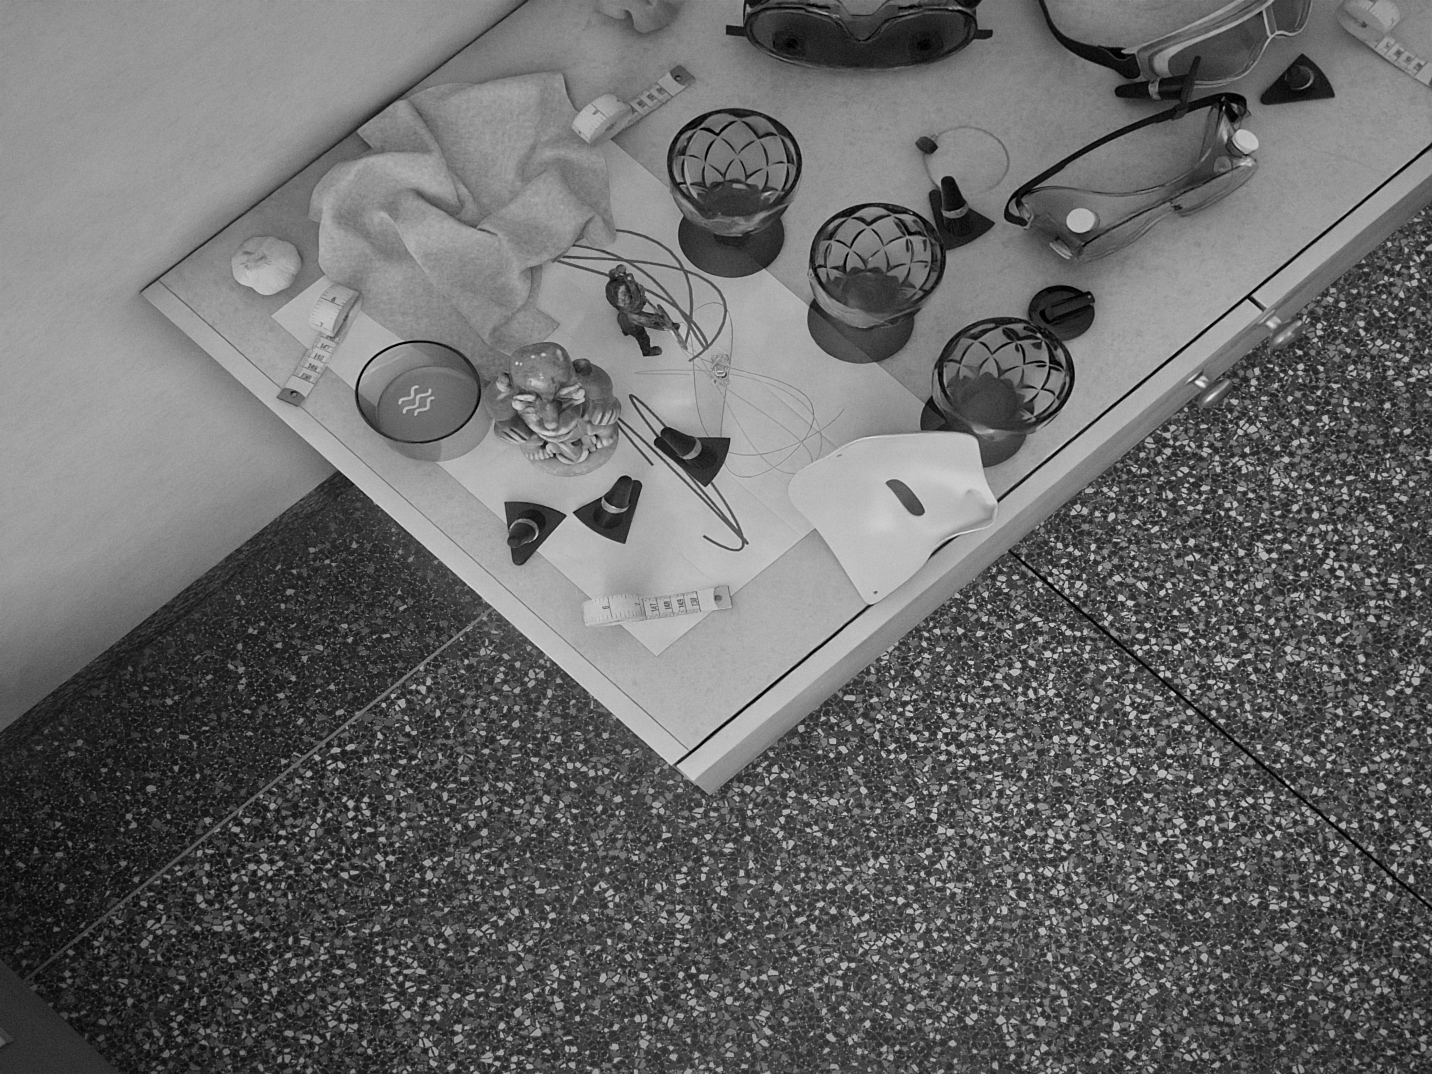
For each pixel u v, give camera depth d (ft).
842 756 7.681
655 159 5.098
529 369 4.336
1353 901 7.582
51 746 7.682
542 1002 7.506
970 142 5.108
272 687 7.726
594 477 4.939
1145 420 5.801
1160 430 7.926
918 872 7.599
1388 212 5.274
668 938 7.551
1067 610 7.789
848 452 4.617
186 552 7.108
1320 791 7.660
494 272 5.014
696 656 4.859
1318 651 7.761
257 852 7.608
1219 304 5.029
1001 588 7.805
